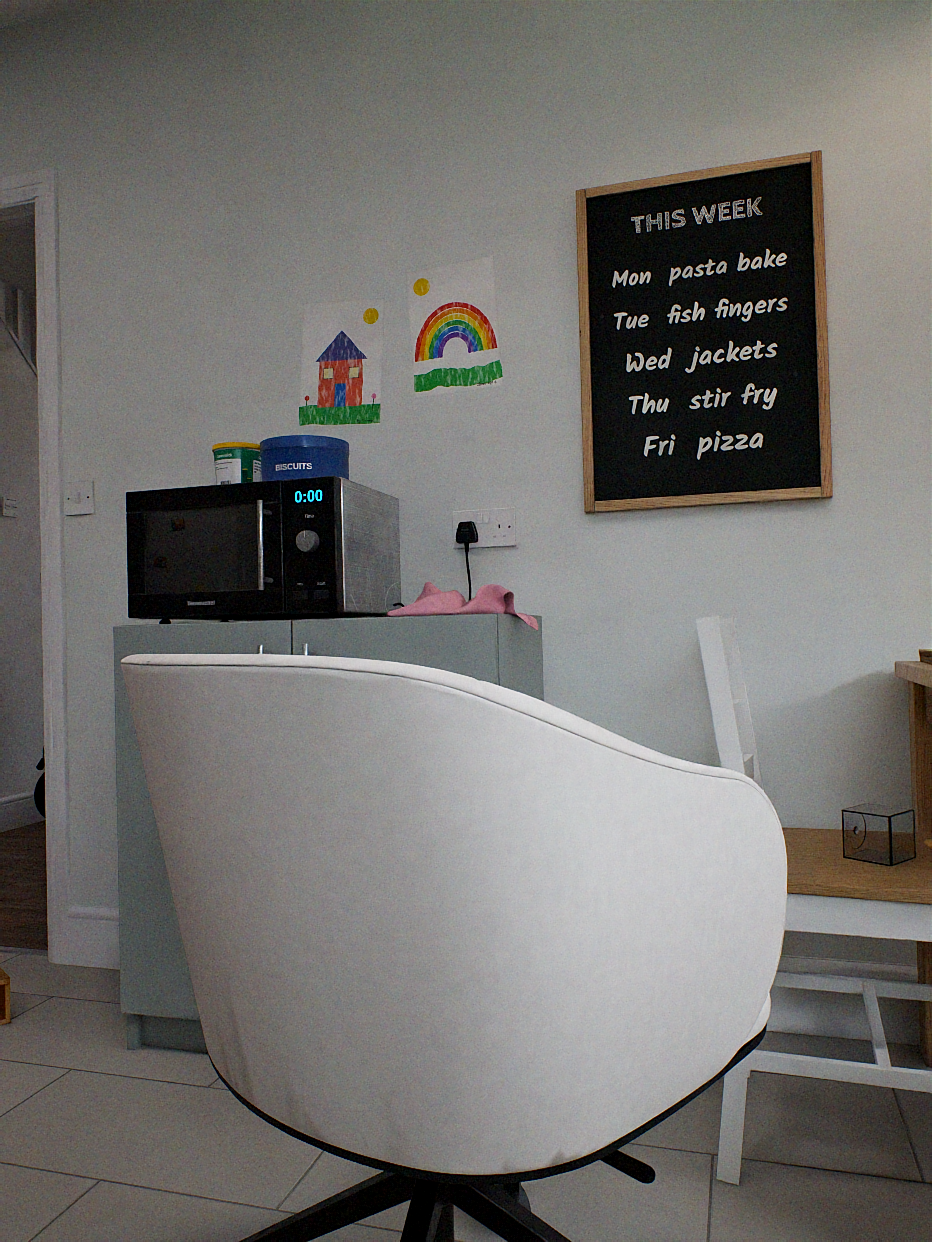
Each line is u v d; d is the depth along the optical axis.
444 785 0.661
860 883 1.324
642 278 1.977
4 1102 1.679
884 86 1.859
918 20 1.842
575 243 2.037
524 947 0.677
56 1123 1.601
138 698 0.831
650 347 1.972
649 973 0.736
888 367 1.852
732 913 0.812
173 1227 1.309
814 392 1.876
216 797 0.750
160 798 0.843
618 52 2.014
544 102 2.060
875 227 1.862
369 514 1.930
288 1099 0.773
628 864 0.721
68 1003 2.134
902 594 1.841
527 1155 0.705
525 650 1.870
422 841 0.667
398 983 0.691
